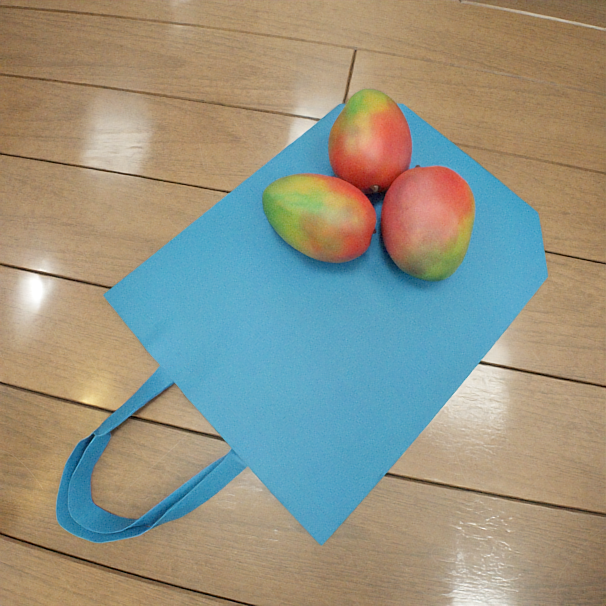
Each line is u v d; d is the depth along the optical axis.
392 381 0.417
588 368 0.430
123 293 0.449
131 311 0.441
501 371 0.429
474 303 0.443
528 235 0.468
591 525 0.384
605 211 0.486
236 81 0.542
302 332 0.428
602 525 0.384
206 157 0.507
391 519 0.388
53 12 0.587
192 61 0.553
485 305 0.444
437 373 0.422
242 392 0.413
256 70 0.548
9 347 0.437
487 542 0.381
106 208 0.487
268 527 0.386
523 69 0.551
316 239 0.376
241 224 0.469
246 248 0.458
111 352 0.436
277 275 0.446
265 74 0.546
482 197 0.478
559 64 0.554
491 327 0.438
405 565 0.376
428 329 0.432
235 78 0.544
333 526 0.382
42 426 0.413
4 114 0.530
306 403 0.409
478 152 0.509
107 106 0.532
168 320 0.435
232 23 0.575
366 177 0.416
